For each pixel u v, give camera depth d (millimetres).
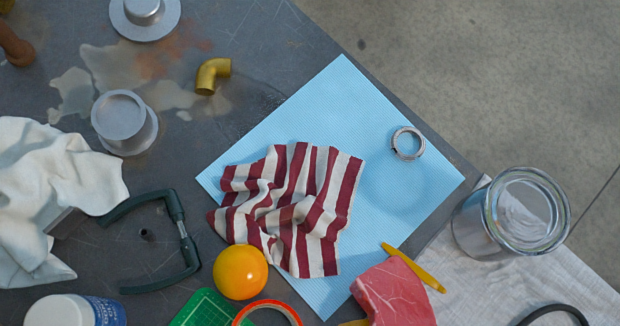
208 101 878
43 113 844
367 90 906
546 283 852
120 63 880
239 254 741
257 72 900
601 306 849
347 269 821
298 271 802
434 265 840
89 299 646
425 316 768
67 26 888
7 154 811
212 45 905
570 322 839
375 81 918
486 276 844
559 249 865
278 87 897
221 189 822
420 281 801
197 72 860
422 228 857
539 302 842
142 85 873
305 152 840
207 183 835
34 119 840
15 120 822
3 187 755
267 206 809
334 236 823
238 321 735
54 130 807
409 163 878
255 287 742
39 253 771
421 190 868
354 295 781
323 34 932
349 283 816
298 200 840
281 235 802
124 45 889
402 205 858
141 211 819
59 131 816
